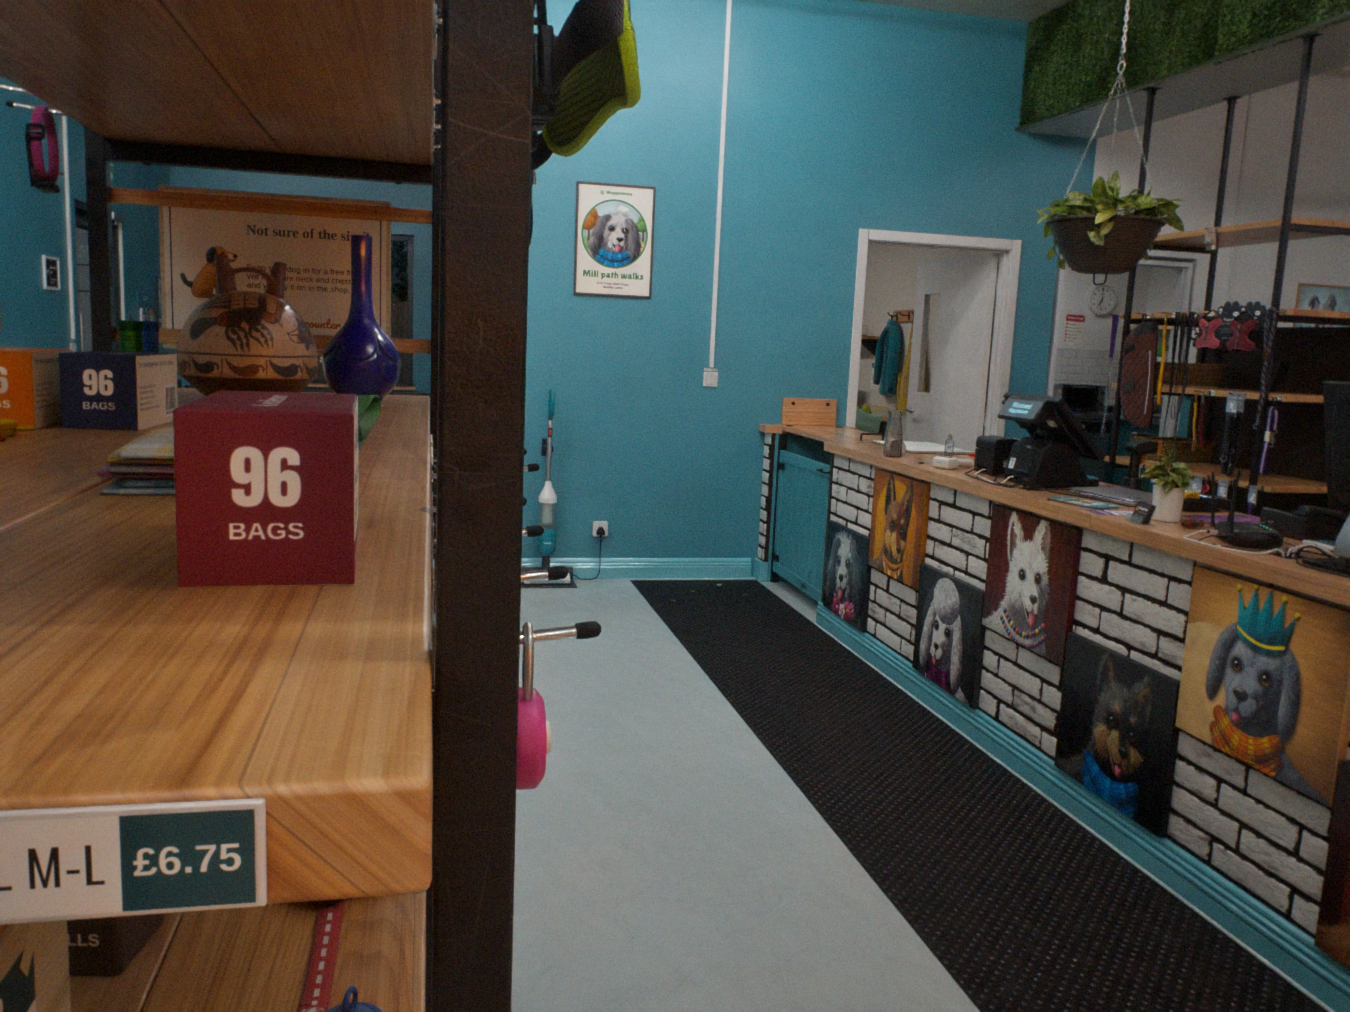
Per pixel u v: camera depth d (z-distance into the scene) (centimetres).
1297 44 453.4
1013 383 676.1
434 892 33.2
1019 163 653.7
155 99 115.5
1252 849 261.6
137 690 28.4
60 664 30.2
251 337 119.7
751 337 633.6
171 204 147.7
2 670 29.5
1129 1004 235.0
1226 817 270.4
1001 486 380.9
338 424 40.0
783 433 634.2
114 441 85.8
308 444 39.8
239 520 39.5
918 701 434.4
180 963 82.4
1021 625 359.6
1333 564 247.4
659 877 282.2
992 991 237.6
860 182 633.5
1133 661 304.1
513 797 33.2
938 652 417.6
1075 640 329.6
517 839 300.0
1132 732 302.6
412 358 927.7
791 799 334.9
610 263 607.7
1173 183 678.8
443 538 31.4
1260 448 465.3
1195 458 548.0
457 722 32.4
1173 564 290.4
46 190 134.0
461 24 29.3
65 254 615.0
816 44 614.9
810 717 409.6
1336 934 234.3
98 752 24.2
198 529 39.2
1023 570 358.7
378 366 139.3
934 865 295.2
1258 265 701.8
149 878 22.2
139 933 83.2
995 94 643.4
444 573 31.6
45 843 21.7
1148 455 551.6
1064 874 293.4
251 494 39.5
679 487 638.3
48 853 21.7
